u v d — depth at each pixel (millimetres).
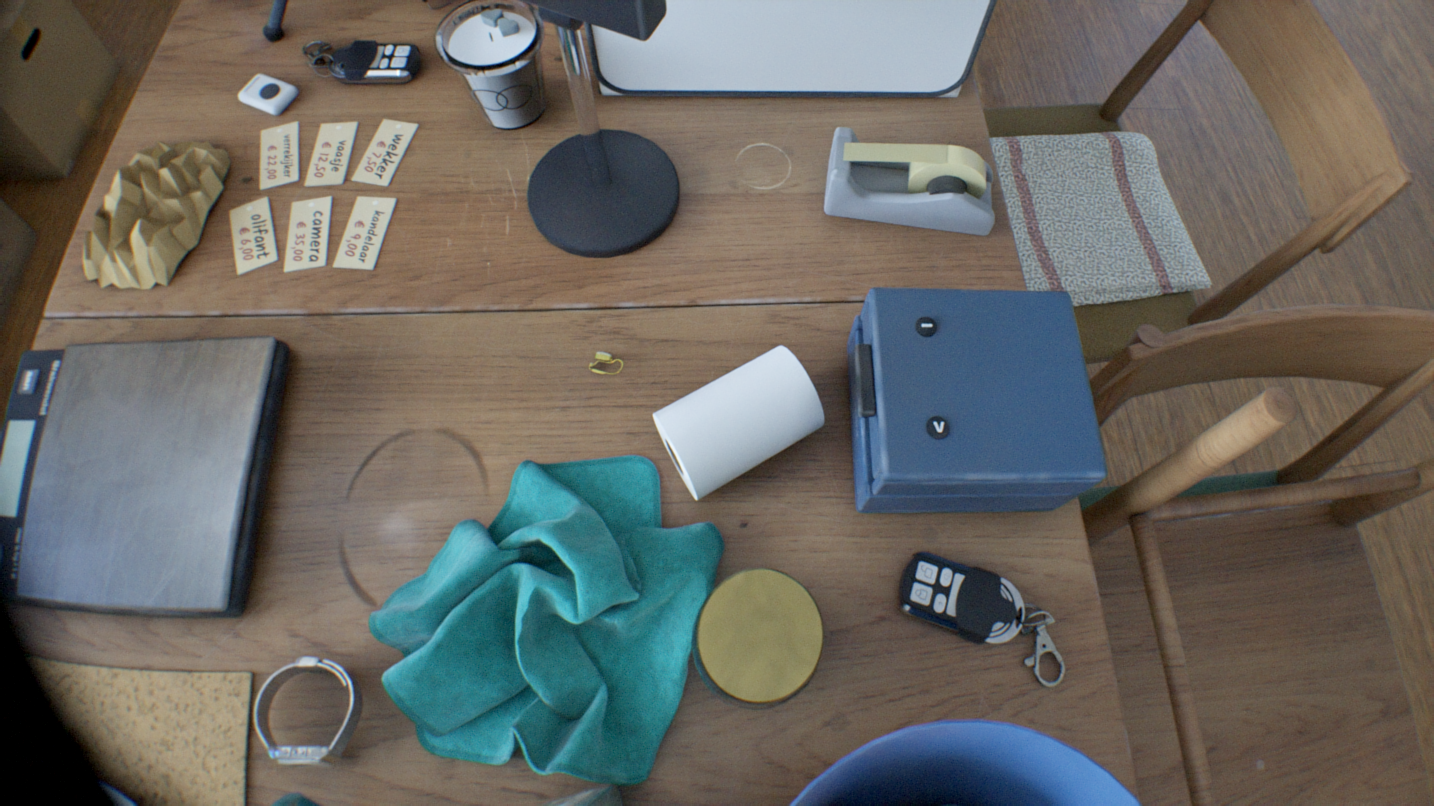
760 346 601
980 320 517
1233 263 1616
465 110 692
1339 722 686
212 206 616
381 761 433
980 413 483
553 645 463
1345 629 734
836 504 544
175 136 649
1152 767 659
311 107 678
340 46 719
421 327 582
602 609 453
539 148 678
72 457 468
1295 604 745
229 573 450
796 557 523
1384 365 697
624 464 542
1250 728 680
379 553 496
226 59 699
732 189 675
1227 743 672
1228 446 469
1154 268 1021
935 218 656
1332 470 1392
